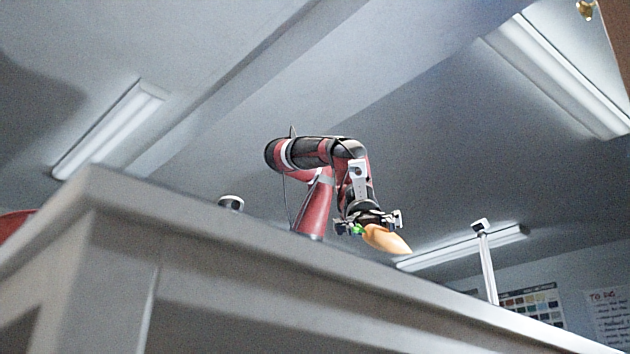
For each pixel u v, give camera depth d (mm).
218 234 316
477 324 484
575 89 2549
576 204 3754
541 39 2303
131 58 2498
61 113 2896
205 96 2735
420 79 2591
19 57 2519
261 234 338
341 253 383
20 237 343
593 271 4354
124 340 267
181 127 2898
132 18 2280
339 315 373
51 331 257
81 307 259
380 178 3470
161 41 2394
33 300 303
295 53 2186
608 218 3942
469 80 2596
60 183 3599
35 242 325
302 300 354
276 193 3682
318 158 1294
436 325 444
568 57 2457
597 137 2921
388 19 1966
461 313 458
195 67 2541
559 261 4580
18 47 2461
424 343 425
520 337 522
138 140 3114
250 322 327
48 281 295
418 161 3273
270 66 2323
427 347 425
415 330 423
